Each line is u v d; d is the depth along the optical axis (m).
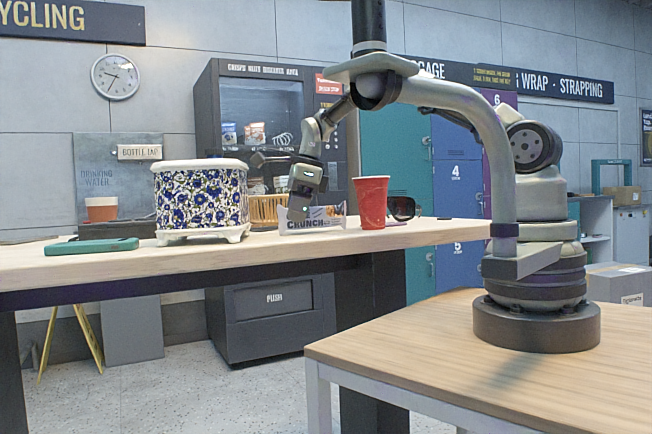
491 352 0.580
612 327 0.649
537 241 0.592
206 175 0.738
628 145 5.321
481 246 3.446
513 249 0.472
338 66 0.340
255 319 2.603
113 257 0.636
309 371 0.636
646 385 0.455
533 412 0.417
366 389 0.563
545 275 0.575
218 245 0.735
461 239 0.914
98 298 0.876
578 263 0.579
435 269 3.259
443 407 0.486
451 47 4.059
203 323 3.172
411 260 3.159
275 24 3.324
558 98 4.723
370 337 0.667
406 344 0.628
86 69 2.788
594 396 0.440
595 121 5.017
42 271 0.595
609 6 5.090
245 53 3.234
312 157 0.867
